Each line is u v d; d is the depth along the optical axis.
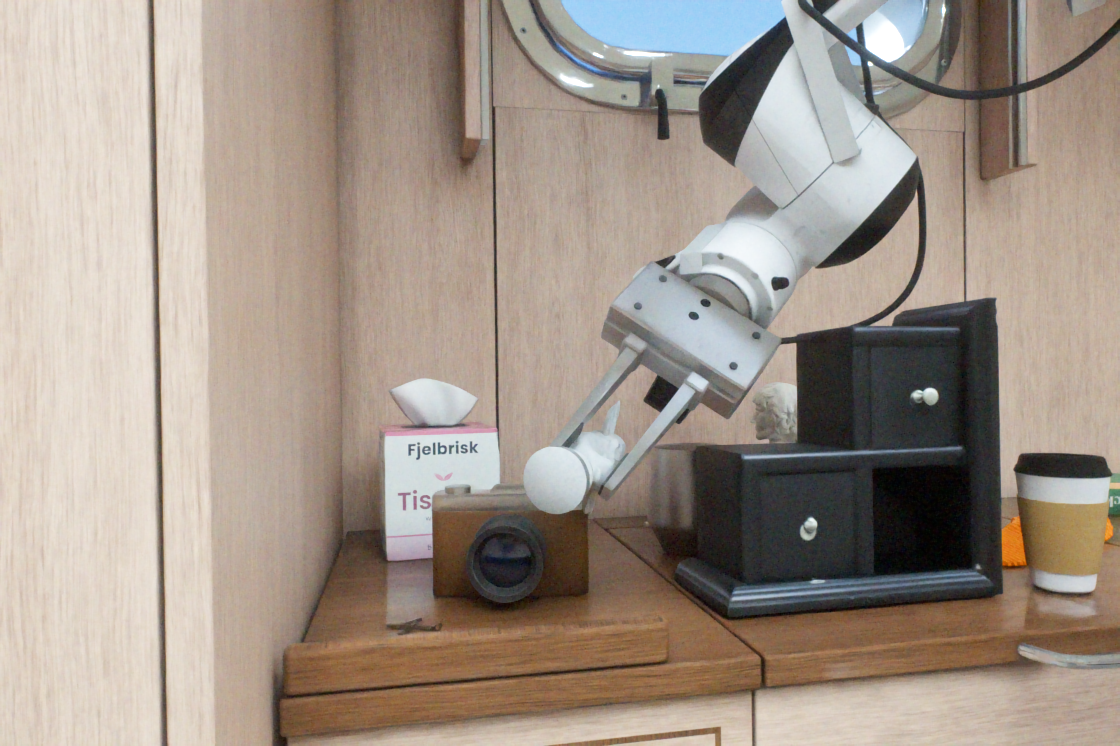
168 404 0.298
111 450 0.294
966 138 1.025
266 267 0.427
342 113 0.869
